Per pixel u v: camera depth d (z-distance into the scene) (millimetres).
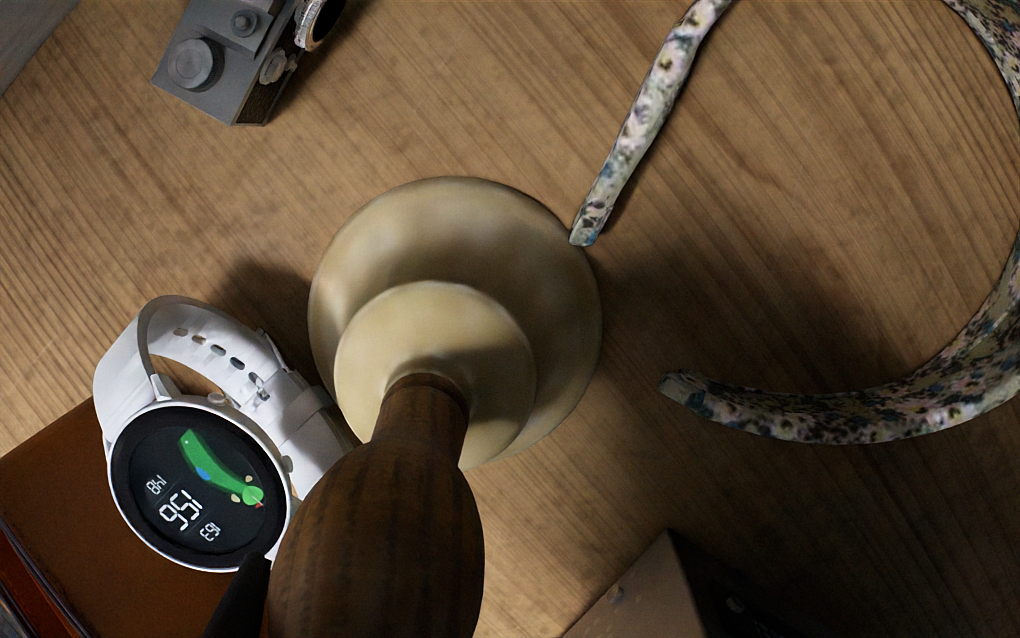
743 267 211
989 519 226
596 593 232
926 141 202
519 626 236
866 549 228
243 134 207
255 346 213
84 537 170
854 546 228
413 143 206
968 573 231
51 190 211
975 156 202
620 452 222
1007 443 220
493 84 203
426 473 94
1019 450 221
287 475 158
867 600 232
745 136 204
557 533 228
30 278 217
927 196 205
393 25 200
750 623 176
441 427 124
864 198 206
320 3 174
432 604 74
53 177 210
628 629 192
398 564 75
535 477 225
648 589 198
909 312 212
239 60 174
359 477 90
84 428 194
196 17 170
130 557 182
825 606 233
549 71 202
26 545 149
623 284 213
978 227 206
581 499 226
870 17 195
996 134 200
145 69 203
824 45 198
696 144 205
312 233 212
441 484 93
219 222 212
